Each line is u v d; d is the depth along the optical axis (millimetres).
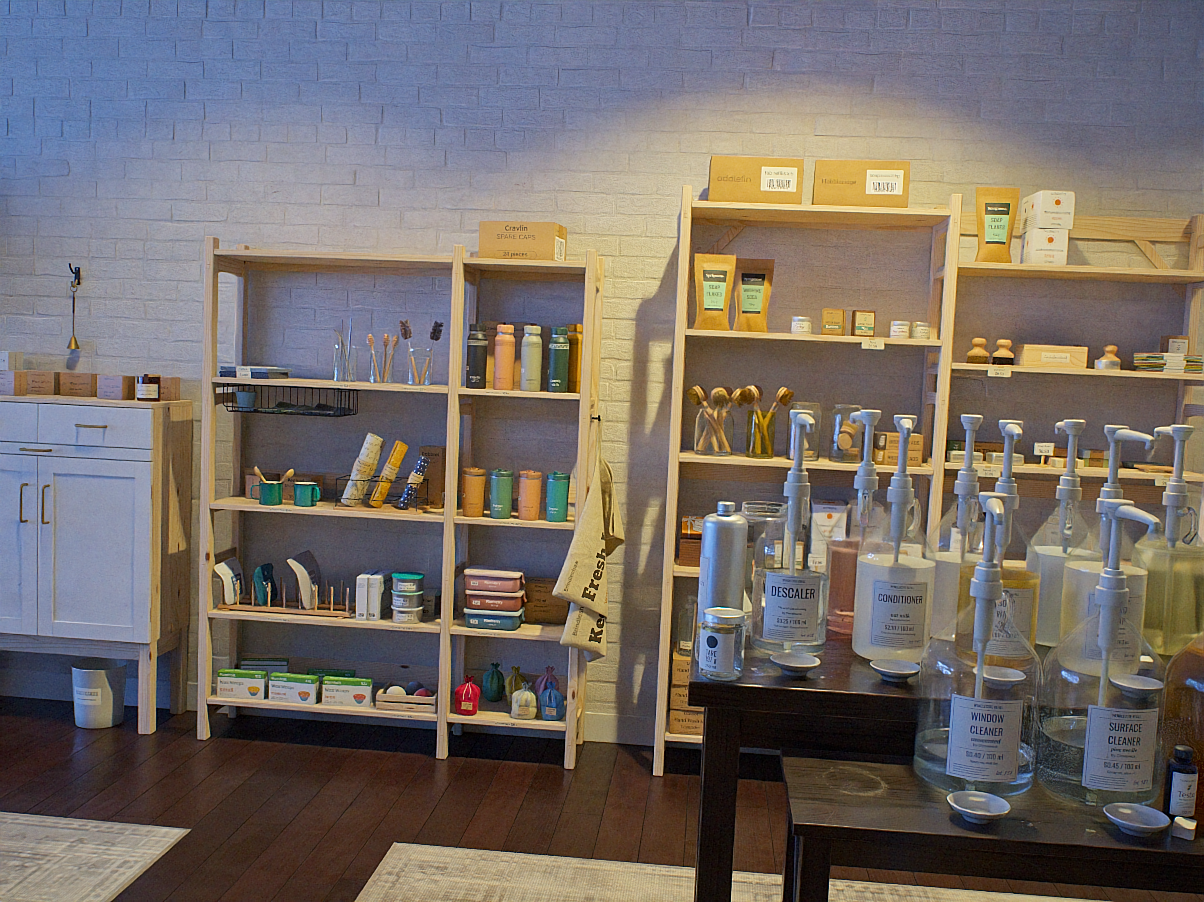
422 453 4009
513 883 2982
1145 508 3903
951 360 3628
